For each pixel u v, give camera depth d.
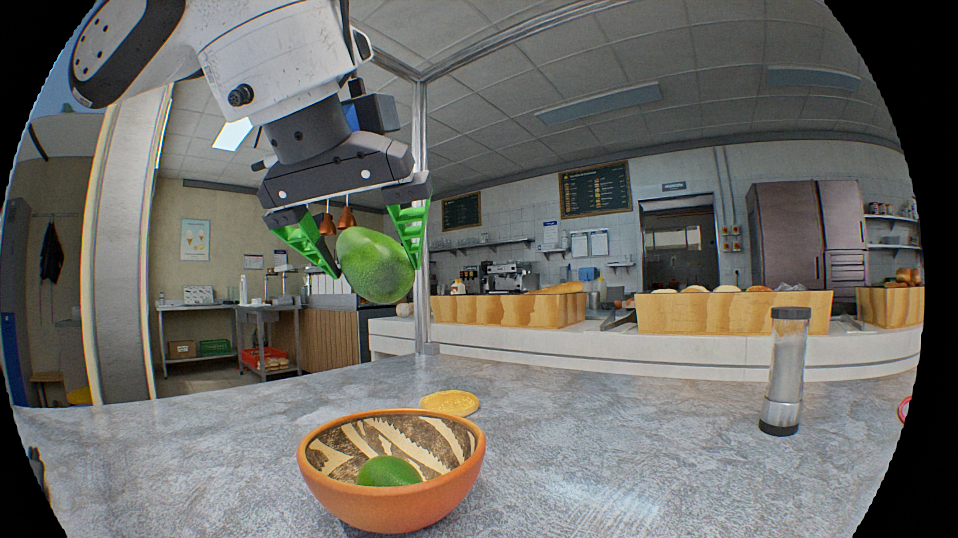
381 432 0.349
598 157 3.973
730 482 0.255
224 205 4.340
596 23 1.679
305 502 0.282
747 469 0.266
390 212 0.224
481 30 1.834
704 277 6.314
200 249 4.069
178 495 0.243
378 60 0.951
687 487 0.270
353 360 2.923
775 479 0.228
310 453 0.271
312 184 0.206
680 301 0.910
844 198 1.750
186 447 0.351
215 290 4.255
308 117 0.166
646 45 1.816
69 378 1.095
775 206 2.279
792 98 1.850
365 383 0.736
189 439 0.376
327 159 0.193
